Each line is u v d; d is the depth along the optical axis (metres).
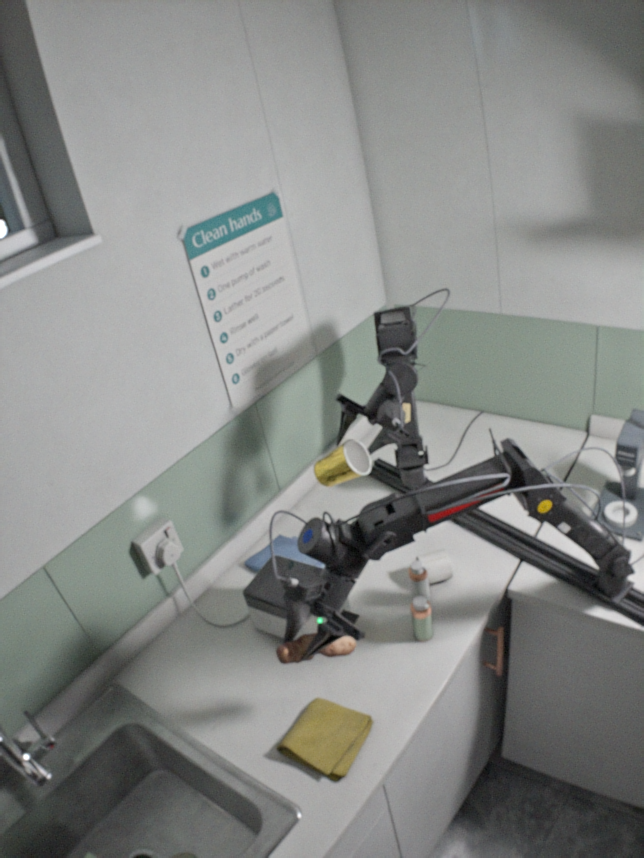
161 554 1.190
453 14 1.173
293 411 1.513
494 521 1.339
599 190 1.219
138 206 1.045
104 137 0.956
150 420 1.171
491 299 1.549
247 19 1.128
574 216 1.291
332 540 0.898
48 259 0.914
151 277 1.103
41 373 0.967
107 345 1.059
